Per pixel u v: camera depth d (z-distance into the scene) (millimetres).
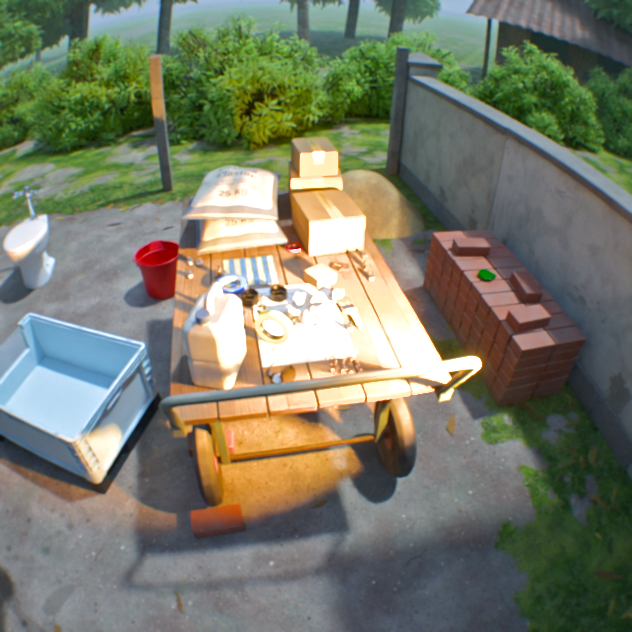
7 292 2976
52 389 2149
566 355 2167
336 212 1947
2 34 7351
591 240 2118
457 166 3439
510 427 2193
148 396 2159
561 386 2338
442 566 1641
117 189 4366
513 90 6145
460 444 2121
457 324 2680
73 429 1967
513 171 2725
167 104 5592
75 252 3401
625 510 1748
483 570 1613
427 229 3769
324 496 1903
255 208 1893
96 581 1493
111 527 1707
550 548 1658
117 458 1985
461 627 1419
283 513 1832
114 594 1463
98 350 2135
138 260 2875
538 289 2313
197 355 1291
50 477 1857
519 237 2783
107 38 5630
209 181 2009
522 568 1600
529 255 2702
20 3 7835
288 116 5180
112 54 5575
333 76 6364
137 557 1615
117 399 1893
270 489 1921
